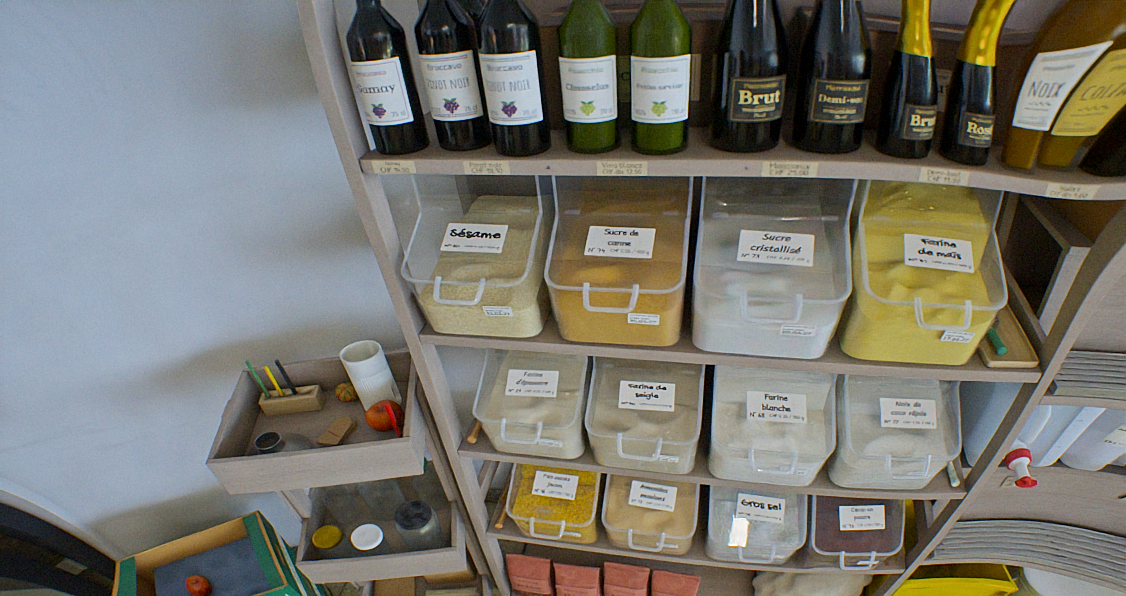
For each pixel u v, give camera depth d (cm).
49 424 132.1
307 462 107.9
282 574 136.5
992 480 119.2
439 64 73.1
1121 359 88.0
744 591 171.2
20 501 142.5
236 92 110.2
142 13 92.4
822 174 70.2
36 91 93.7
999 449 95.0
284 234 131.9
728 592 171.5
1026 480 104.3
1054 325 80.1
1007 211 100.7
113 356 130.9
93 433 139.4
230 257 130.1
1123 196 62.0
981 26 56.3
